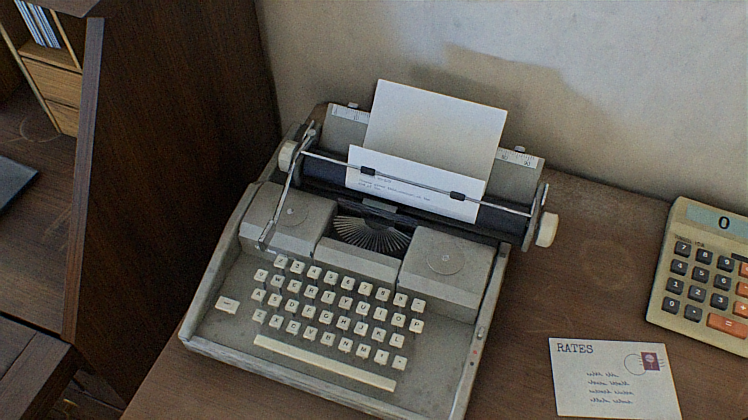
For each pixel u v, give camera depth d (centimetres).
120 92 62.0
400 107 73.2
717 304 71.1
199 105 76.6
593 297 73.9
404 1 75.7
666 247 76.0
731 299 72.2
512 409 66.2
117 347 75.5
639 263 76.7
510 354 69.7
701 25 64.8
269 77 94.7
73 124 81.3
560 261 76.7
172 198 77.2
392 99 73.2
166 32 66.1
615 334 71.2
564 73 75.2
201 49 73.4
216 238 92.0
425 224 71.9
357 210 73.0
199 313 67.2
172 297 84.7
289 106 98.0
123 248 70.5
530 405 66.4
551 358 69.3
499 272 66.7
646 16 66.2
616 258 77.1
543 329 71.5
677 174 80.6
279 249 69.6
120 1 57.3
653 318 71.1
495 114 70.7
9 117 86.2
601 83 74.4
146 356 82.8
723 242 75.6
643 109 75.0
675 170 80.2
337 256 68.1
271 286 70.9
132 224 70.7
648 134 77.5
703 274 73.2
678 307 71.0
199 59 73.6
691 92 71.0
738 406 66.6
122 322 74.9
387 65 84.4
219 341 67.0
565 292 74.3
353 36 82.7
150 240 75.3
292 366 65.5
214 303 69.6
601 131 79.8
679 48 67.6
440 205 69.4
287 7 83.0
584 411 65.9
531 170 71.0
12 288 71.0
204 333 67.5
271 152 101.6
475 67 79.3
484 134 71.4
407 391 64.1
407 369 65.4
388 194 70.9
